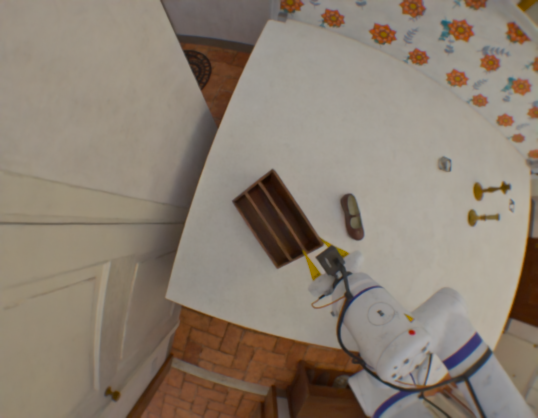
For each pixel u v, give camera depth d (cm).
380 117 77.2
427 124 77.4
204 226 75.3
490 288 75.1
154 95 51.4
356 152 76.6
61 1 13.8
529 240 153.8
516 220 76.5
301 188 76.0
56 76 21.5
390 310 28.9
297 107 77.0
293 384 146.9
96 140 37.7
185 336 159.1
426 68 74.0
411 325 25.2
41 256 29.5
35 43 14.4
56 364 33.5
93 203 41.1
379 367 24.4
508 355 119.2
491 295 75.0
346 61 78.1
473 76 60.2
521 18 20.5
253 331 159.9
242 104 76.9
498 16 27.3
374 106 77.4
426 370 44.7
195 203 75.5
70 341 40.2
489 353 22.5
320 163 76.3
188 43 167.1
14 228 22.2
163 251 99.1
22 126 19.1
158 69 47.6
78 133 32.0
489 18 30.6
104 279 54.9
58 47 18.8
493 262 75.6
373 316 29.5
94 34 24.0
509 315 153.0
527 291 137.6
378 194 76.1
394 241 75.6
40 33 14.2
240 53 167.7
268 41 78.1
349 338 74.2
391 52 76.0
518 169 77.7
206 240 75.1
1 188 17.5
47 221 30.0
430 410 148.7
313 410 111.6
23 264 24.9
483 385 19.3
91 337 51.5
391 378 23.7
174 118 67.1
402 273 75.2
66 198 32.6
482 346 24.3
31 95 18.5
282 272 74.9
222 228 75.3
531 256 145.8
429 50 63.3
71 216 35.1
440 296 35.7
